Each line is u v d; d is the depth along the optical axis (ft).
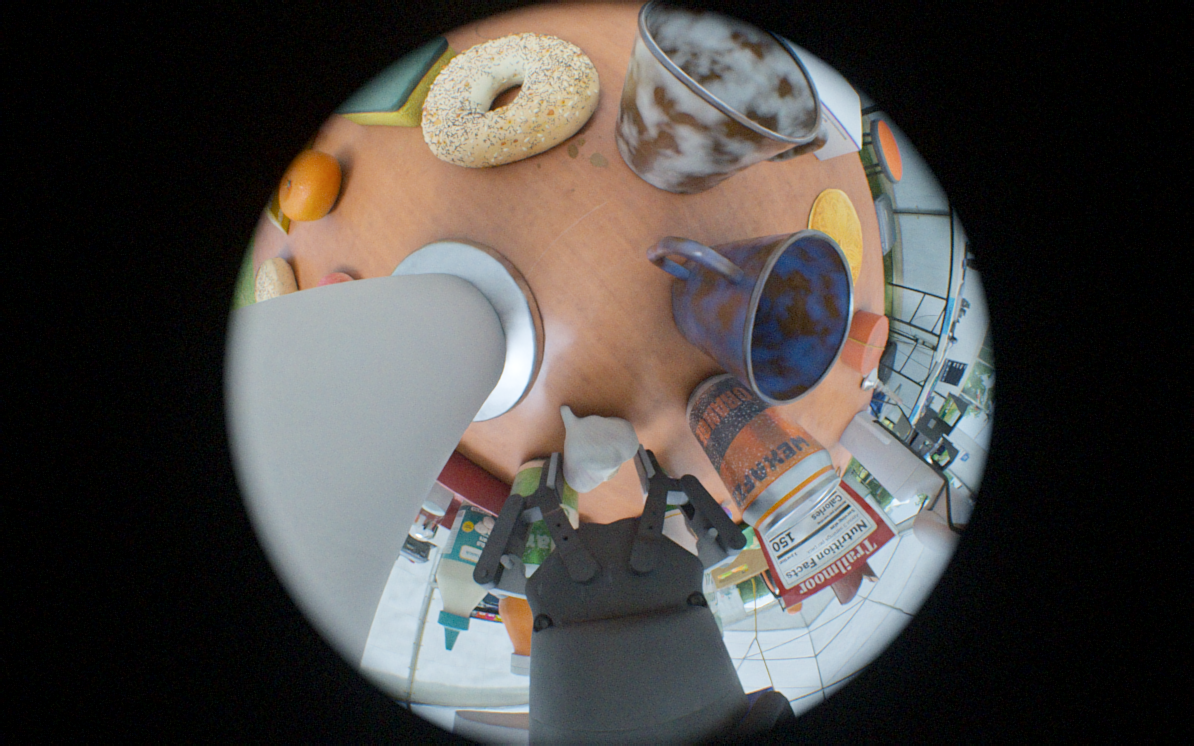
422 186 0.237
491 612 4.635
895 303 2.876
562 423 0.571
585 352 0.480
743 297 0.204
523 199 0.305
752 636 8.630
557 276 0.393
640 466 0.469
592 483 0.450
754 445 0.313
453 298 0.257
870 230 0.316
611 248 0.376
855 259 0.375
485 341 0.315
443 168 0.230
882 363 3.221
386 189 0.208
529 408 0.537
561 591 0.198
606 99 0.201
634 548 0.242
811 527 0.411
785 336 0.358
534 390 0.513
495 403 0.473
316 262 0.209
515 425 0.560
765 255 0.176
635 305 0.439
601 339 0.469
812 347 0.292
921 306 1.907
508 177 0.276
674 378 0.538
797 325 0.328
